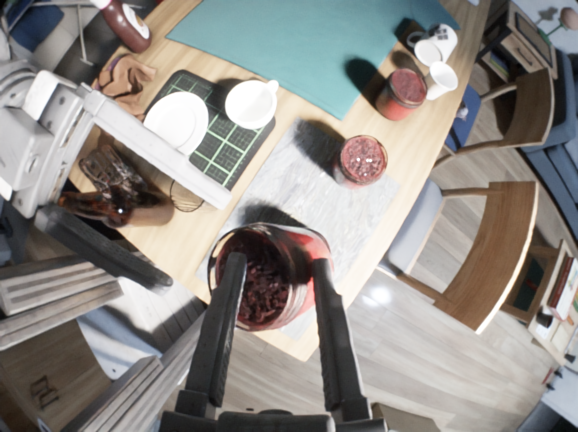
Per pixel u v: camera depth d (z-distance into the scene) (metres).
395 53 0.430
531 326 0.752
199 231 0.435
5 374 0.402
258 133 0.431
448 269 1.175
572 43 0.462
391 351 1.180
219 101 0.432
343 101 0.427
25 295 0.190
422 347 1.177
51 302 0.249
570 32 0.414
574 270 0.663
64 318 0.250
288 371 1.186
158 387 0.375
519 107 0.494
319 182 0.431
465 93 0.717
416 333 1.178
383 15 0.425
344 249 0.431
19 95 0.056
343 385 0.080
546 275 0.827
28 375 0.526
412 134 0.430
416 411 1.178
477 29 0.426
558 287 0.712
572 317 0.745
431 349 1.177
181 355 0.514
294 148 0.431
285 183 0.431
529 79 0.448
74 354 0.920
